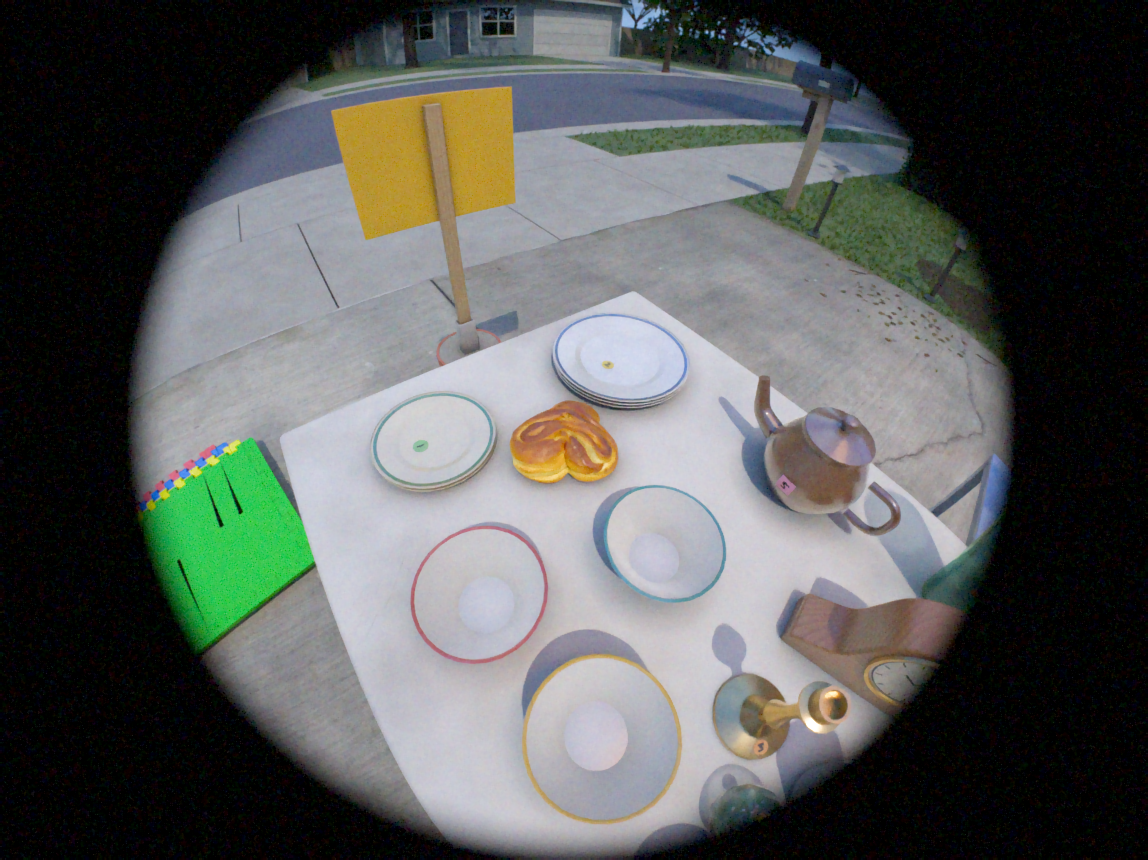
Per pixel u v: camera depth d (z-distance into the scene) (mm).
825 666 374
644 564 452
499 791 307
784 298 2308
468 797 301
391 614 405
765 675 381
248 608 968
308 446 543
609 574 450
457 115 847
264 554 1077
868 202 3951
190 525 1104
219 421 1469
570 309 2089
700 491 530
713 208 3247
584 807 268
